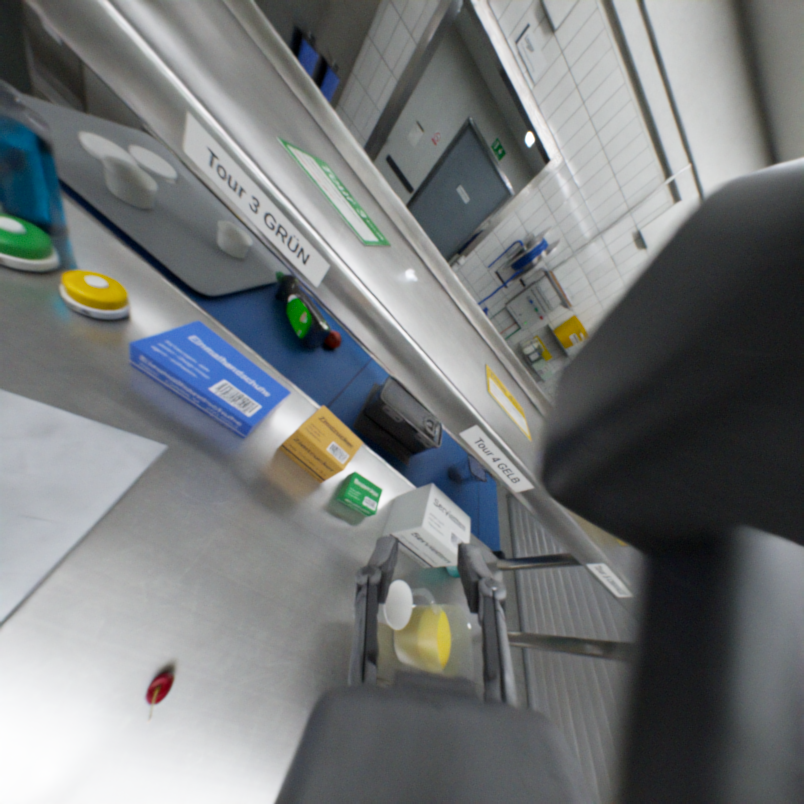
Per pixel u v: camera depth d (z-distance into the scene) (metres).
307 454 0.486
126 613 0.289
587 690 1.632
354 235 0.206
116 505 0.322
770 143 1.452
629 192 1.747
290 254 0.171
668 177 1.662
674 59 1.366
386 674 0.454
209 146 0.144
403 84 1.699
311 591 0.432
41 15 0.128
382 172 4.864
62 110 0.545
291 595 0.409
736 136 1.467
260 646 0.355
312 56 1.403
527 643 0.659
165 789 0.256
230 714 0.308
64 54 1.307
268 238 0.168
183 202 0.681
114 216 0.529
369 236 0.227
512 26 1.461
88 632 0.266
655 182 1.690
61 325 0.365
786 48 1.187
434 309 0.274
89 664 0.258
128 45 0.126
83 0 0.120
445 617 0.516
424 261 0.354
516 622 2.128
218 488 0.407
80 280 0.367
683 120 1.478
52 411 0.313
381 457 0.766
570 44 1.449
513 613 2.158
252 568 0.390
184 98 0.134
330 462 0.477
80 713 0.243
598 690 1.599
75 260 0.415
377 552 0.123
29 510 0.269
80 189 0.505
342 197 0.224
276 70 0.275
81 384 0.351
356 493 0.550
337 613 0.445
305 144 0.226
